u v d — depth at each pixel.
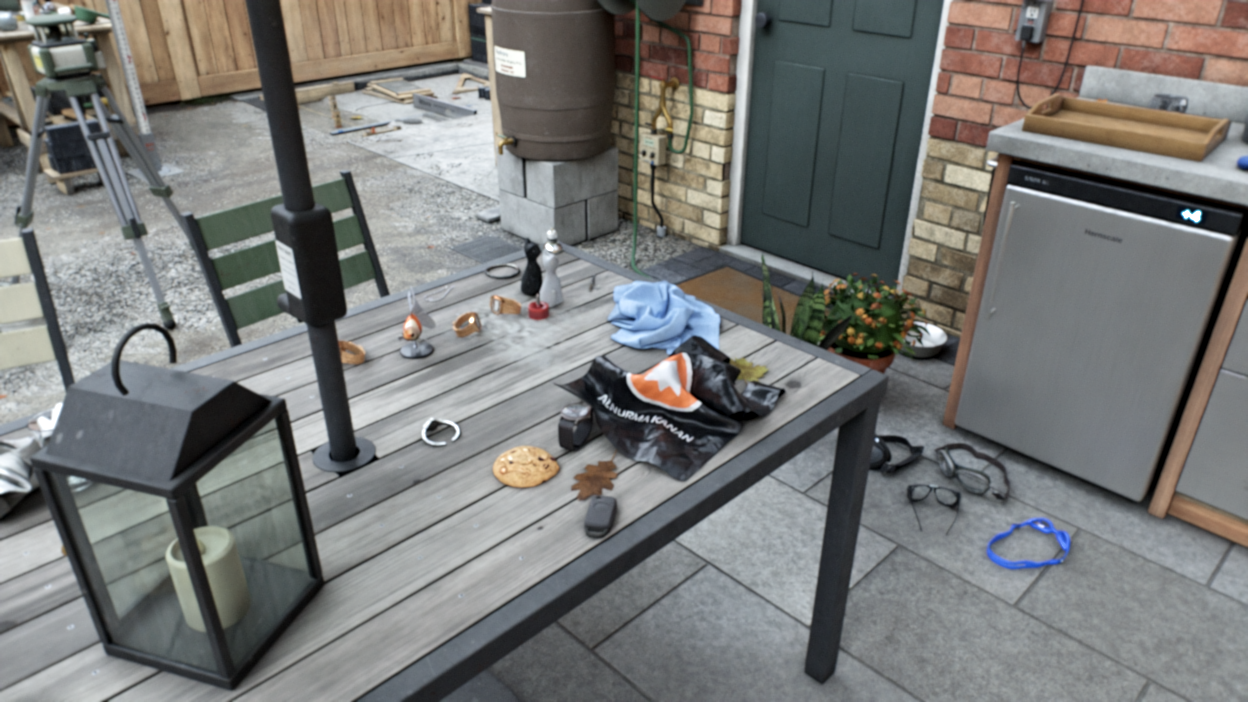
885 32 3.171
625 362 1.580
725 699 1.835
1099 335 2.277
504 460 1.286
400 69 7.570
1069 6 2.643
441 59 7.704
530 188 3.962
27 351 1.828
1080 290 2.273
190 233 1.896
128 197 3.183
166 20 6.085
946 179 3.103
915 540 2.278
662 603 2.075
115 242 4.043
